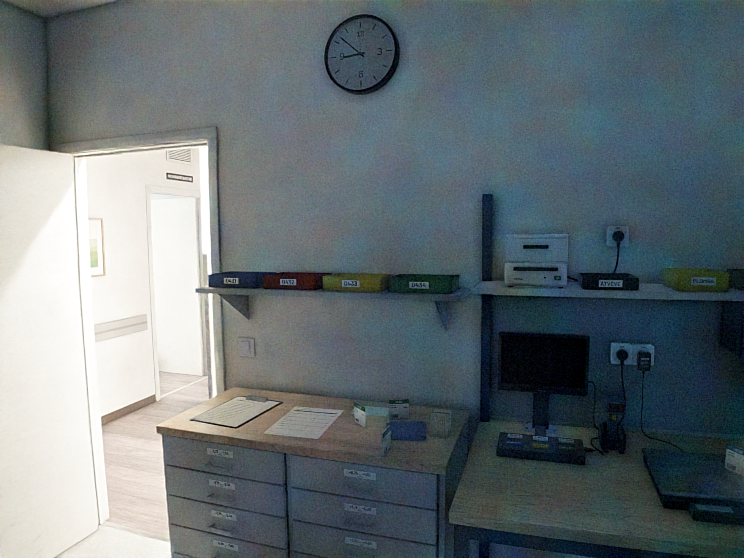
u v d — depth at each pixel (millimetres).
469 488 1448
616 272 1814
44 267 2423
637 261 1789
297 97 2141
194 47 2279
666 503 1286
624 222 1791
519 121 1874
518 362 1846
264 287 2011
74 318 2593
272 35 2154
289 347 2253
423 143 1992
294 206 2188
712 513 1209
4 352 2233
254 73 2195
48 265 2444
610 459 1609
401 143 2020
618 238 1743
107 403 4386
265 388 2310
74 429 2593
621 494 1386
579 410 1878
